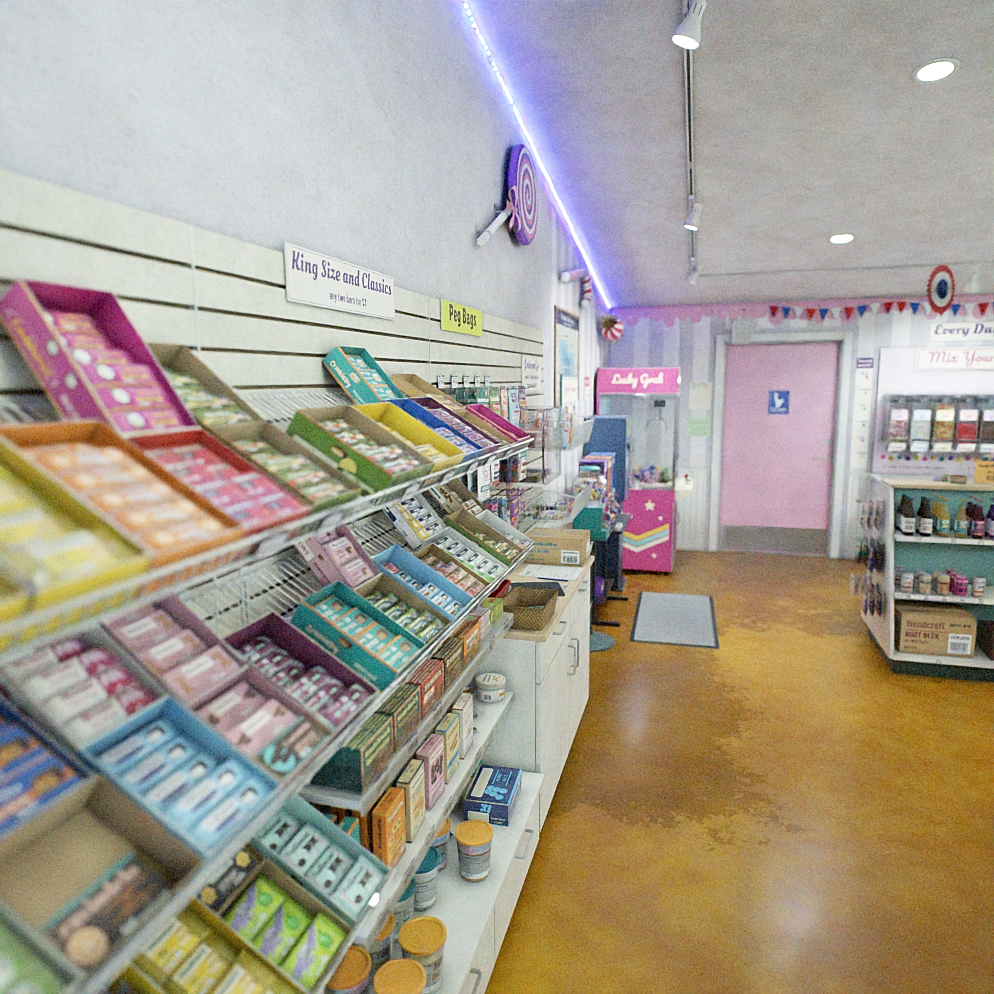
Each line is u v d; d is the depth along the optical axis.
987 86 3.227
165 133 1.289
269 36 1.581
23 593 0.609
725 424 7.265
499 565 2.195
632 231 5.174
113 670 1.007
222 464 1.071
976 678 4.211
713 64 3.133
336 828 1.407
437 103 2.562
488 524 2.554
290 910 1.229
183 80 1.329
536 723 2.626
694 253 5.545
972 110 3.428
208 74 1.394
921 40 2.921
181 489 0.914
